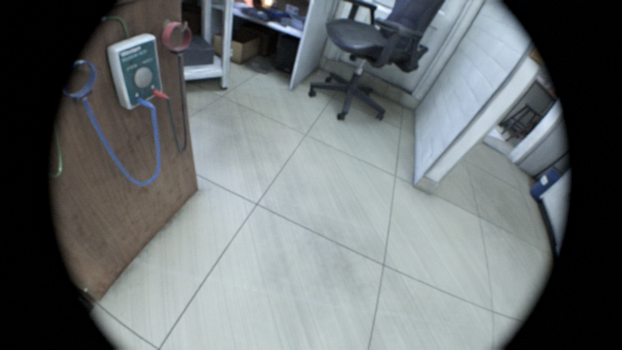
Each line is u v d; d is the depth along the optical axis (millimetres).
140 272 674
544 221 1509
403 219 1139
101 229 507
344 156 1346
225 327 648
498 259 1131
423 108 1832
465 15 1445
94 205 461
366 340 725
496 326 858
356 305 799
